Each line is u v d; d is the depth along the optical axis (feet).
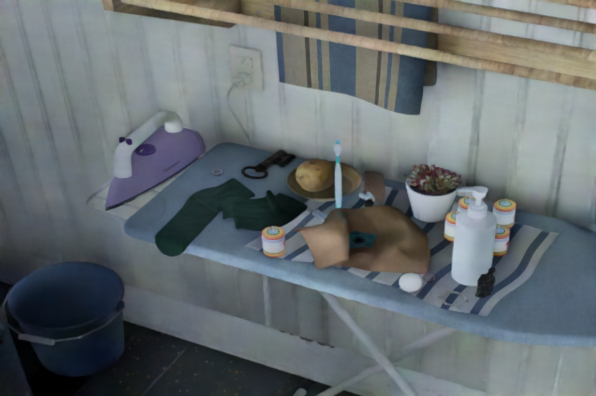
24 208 9.584
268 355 9.341
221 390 9.171
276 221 6.748
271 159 7.289
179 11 5.536
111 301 9.583
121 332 9.373
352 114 7.096
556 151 6.557
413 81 6.178
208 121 7.760
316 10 5.507
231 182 7.083
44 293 9.528
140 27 7.433
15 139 8.952
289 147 7.567
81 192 9.037
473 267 6.061
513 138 6.637
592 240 6.513
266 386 9.197
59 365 9.225
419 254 6.395
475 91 6.527
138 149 7.171
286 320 8.953
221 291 9.090
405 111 6.317
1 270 10.409
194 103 7.700
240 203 6.899
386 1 5.916
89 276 9.531
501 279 6.219
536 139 6.564
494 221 5.899
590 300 6.049
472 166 6.935
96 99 8.150
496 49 6.183
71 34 7.792
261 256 6.470
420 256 6.366
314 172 6.863
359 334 7.209
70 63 8.008
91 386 9.256
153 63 7.613
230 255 6.492
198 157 8.073
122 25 7.498
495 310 6.000
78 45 7.837
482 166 6.897
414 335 8.338
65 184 9.062
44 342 8.719
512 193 6.936
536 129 6.514
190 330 9.627
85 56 7.883
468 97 6.581
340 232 6.386
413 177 6.665
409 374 8.657
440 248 6.483
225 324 9.317
